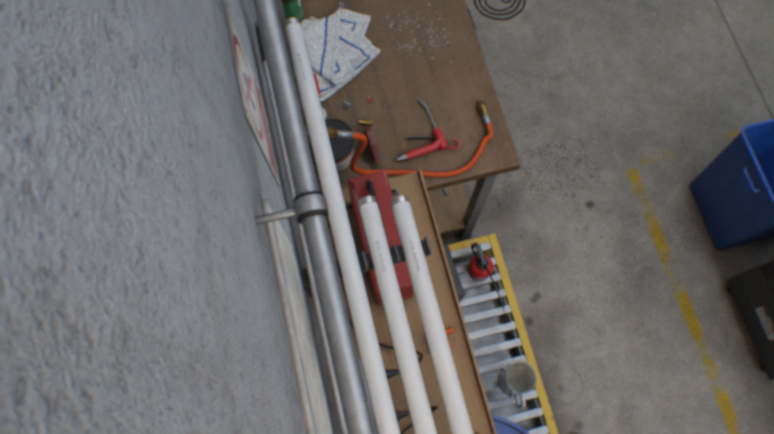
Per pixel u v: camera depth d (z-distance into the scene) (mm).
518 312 2219
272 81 580
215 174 408
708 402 2409
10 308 135
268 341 459
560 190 2678
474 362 1237
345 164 1769
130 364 193
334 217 855
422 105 1859
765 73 2845
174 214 285
